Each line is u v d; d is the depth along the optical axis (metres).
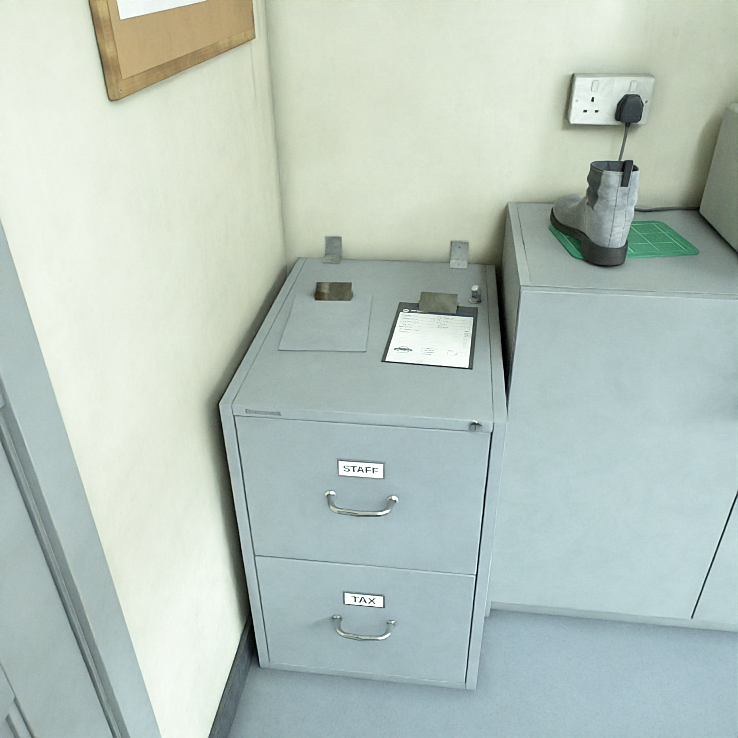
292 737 1.360
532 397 1.235
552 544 1.421
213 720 1.298
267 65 1.409
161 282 0.952
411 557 1.251
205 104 1.079
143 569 0.947
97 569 0.789
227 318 1.246
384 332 1.315
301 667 1.473
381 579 1.292
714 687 1.441
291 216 1.600
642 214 1.429
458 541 1.214
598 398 1.219
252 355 1.246
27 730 0.703
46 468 0.675
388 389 1.147
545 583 1.485
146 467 0.938
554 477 1.327
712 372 1.164
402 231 1.586
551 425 1.263
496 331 1.314
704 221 1.390
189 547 1.119
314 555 1.280
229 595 1.355
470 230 1.565
